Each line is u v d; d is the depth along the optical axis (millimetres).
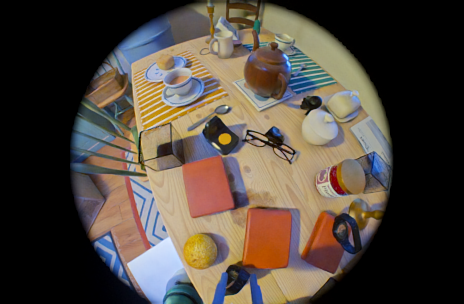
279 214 236
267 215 235
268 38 540
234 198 275
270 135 306
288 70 269
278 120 345
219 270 224
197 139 323
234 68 426
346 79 634
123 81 881
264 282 214
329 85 415
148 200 977
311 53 753
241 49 482
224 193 249
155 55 484
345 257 221
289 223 229
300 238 245
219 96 370
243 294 205
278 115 351
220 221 259
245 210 267
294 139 326
